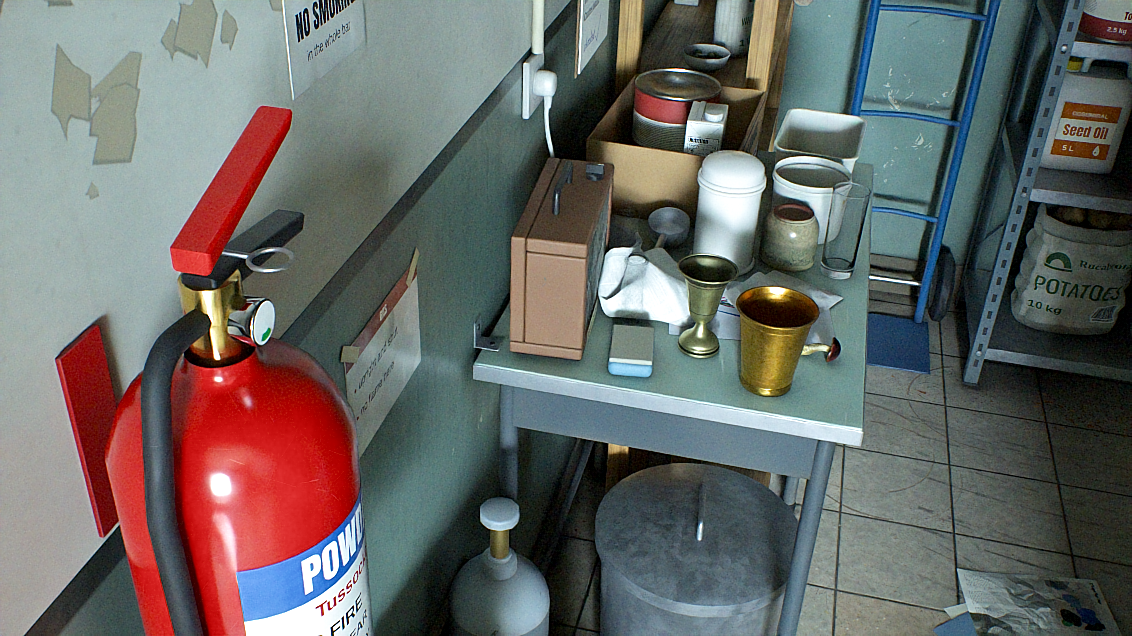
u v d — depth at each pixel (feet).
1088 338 9.844
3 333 2.001
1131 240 9.391
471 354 5.112
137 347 2.429
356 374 3.719
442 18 4.010
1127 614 7.619
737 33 7.937
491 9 4.573
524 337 4.983
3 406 2.033
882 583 7.789
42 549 2.214
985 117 10.110
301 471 2.079
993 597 7.698
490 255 5.161
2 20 1.876
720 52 7.823
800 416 4.766
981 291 10.481
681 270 4.946
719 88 6.652
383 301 3.867
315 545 2.167
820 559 7.968
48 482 2.198
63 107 2.061
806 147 6.974
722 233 5.637
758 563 5.979
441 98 4.139
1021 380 9.958
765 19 6.935
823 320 5.422
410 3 3.682
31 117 1.983
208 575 2.099
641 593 5.881
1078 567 7.987
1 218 1.949
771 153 7.113
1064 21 8.154
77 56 2.079
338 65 3.210
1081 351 9.662
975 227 10.588
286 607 2.189
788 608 5.440
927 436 9.222
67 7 2.030
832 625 7.447
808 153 6.308
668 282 5.296
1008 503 8.548
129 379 2.419
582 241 4.705
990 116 10.094
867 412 9.476
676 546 6.034
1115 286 9.548
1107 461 9.023
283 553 2.120
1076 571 7.952
